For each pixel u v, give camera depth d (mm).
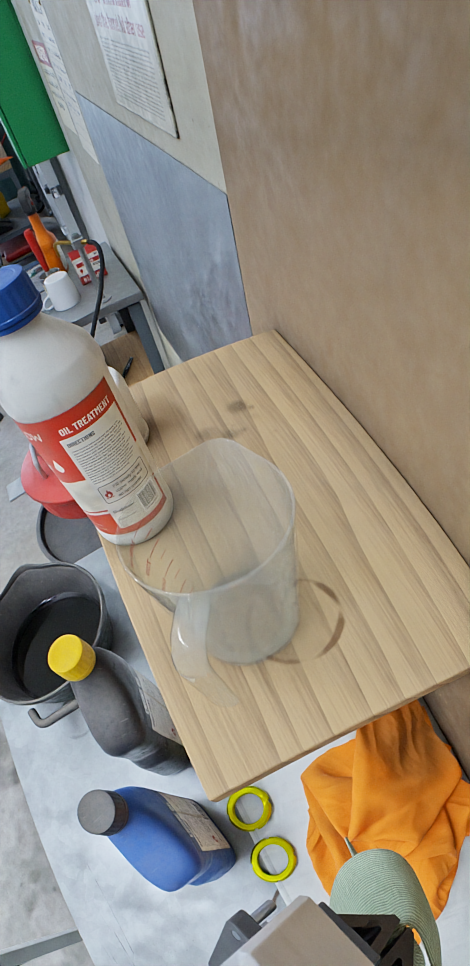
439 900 562
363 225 174
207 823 541
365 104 110
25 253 1882
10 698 544
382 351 249
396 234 162
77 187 907
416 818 566
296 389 348
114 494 265
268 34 106
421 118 100
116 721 424
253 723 308
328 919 86
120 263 872
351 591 320
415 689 311
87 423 205
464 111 87
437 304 180
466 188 114
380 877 260
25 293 132
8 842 1477
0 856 1470
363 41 85
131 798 391
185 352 834
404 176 130
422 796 577
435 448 272
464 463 255
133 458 252
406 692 311
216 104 173
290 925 78
